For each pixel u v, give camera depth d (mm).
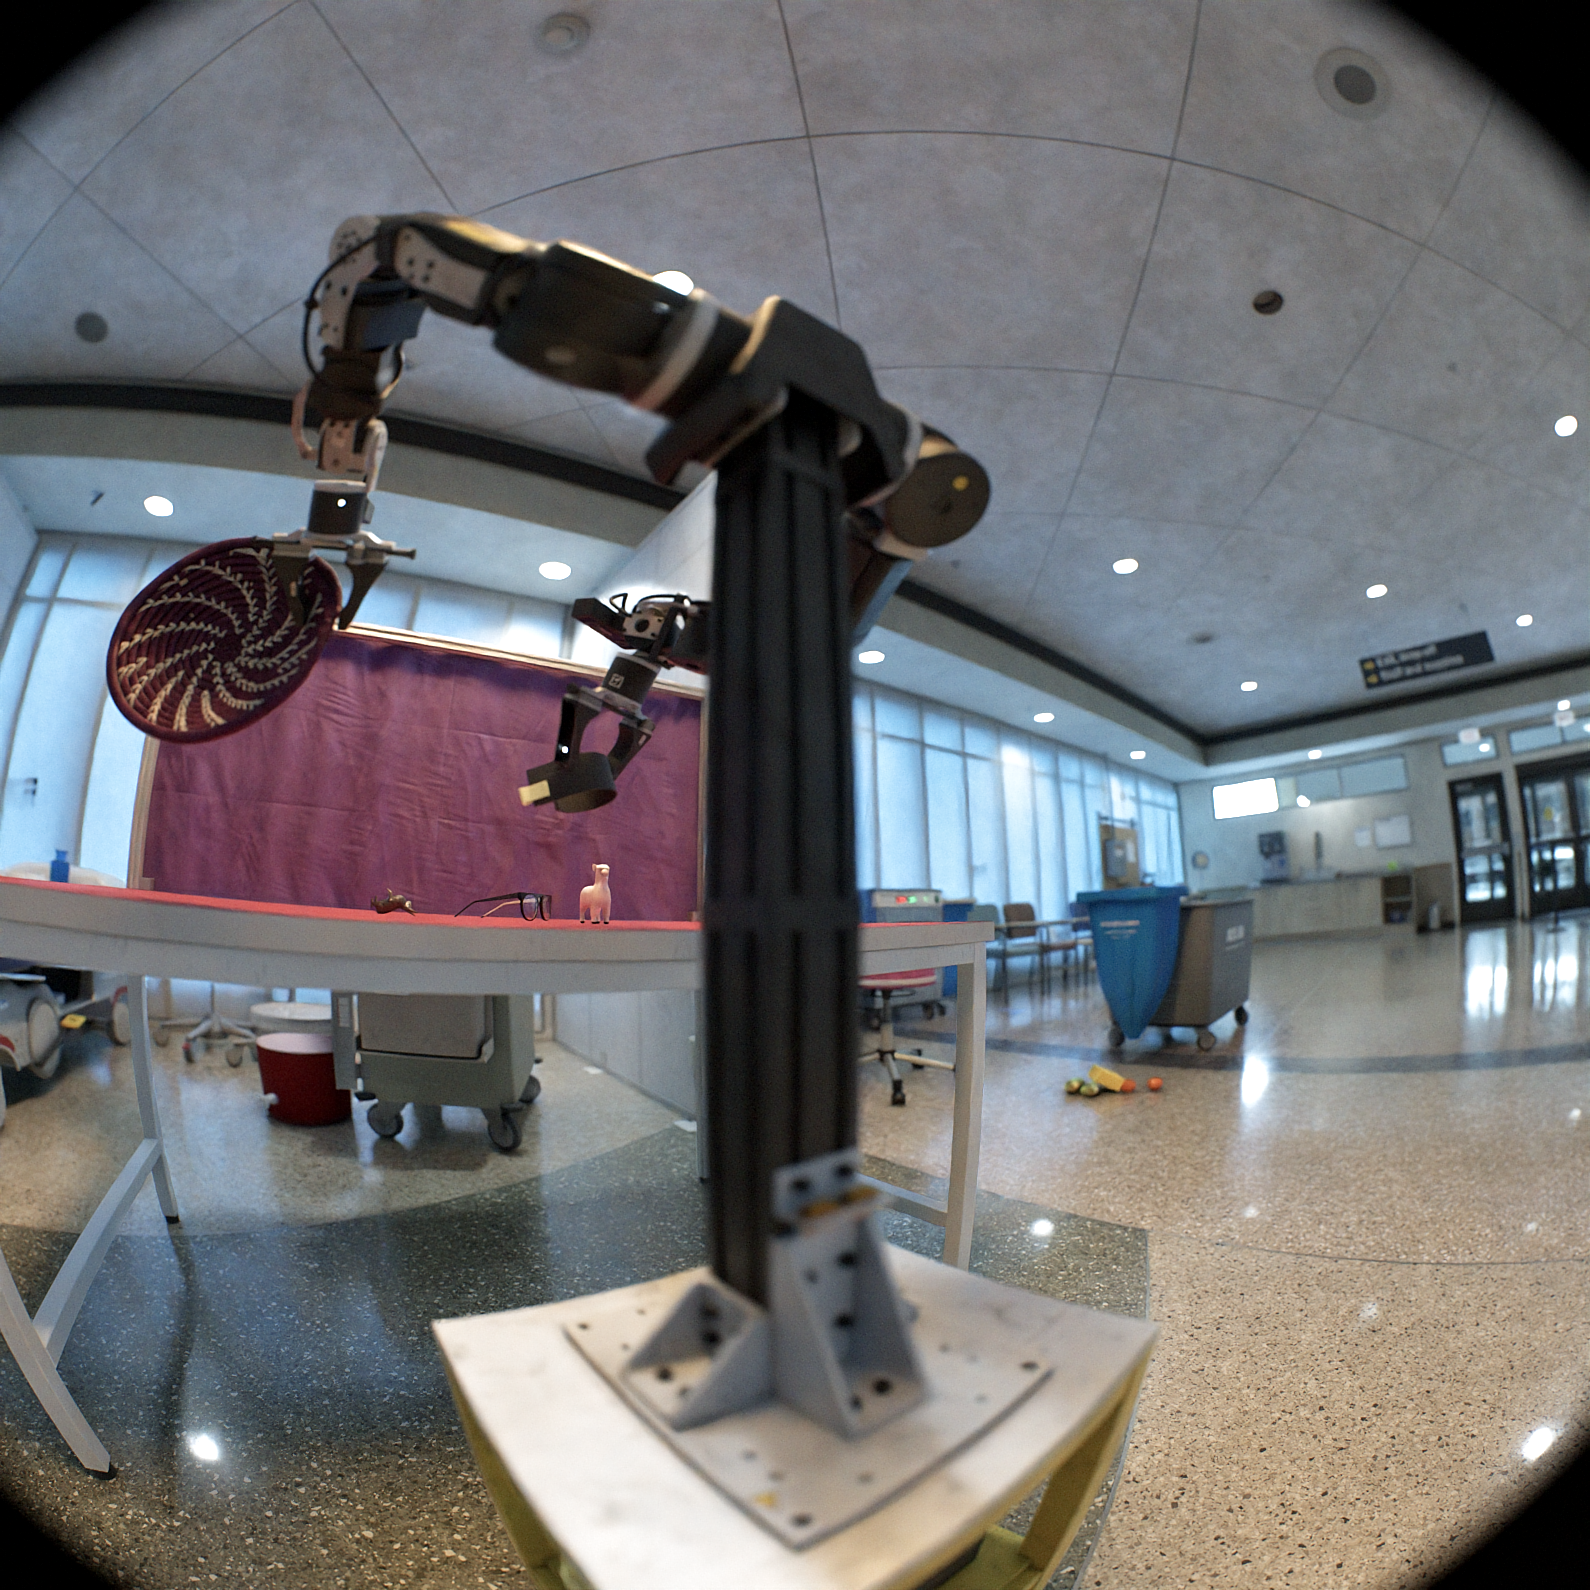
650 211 1556
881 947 852
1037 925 5235
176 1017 2201
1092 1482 220
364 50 523
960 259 1763
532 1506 145
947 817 5618
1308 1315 540
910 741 5484
